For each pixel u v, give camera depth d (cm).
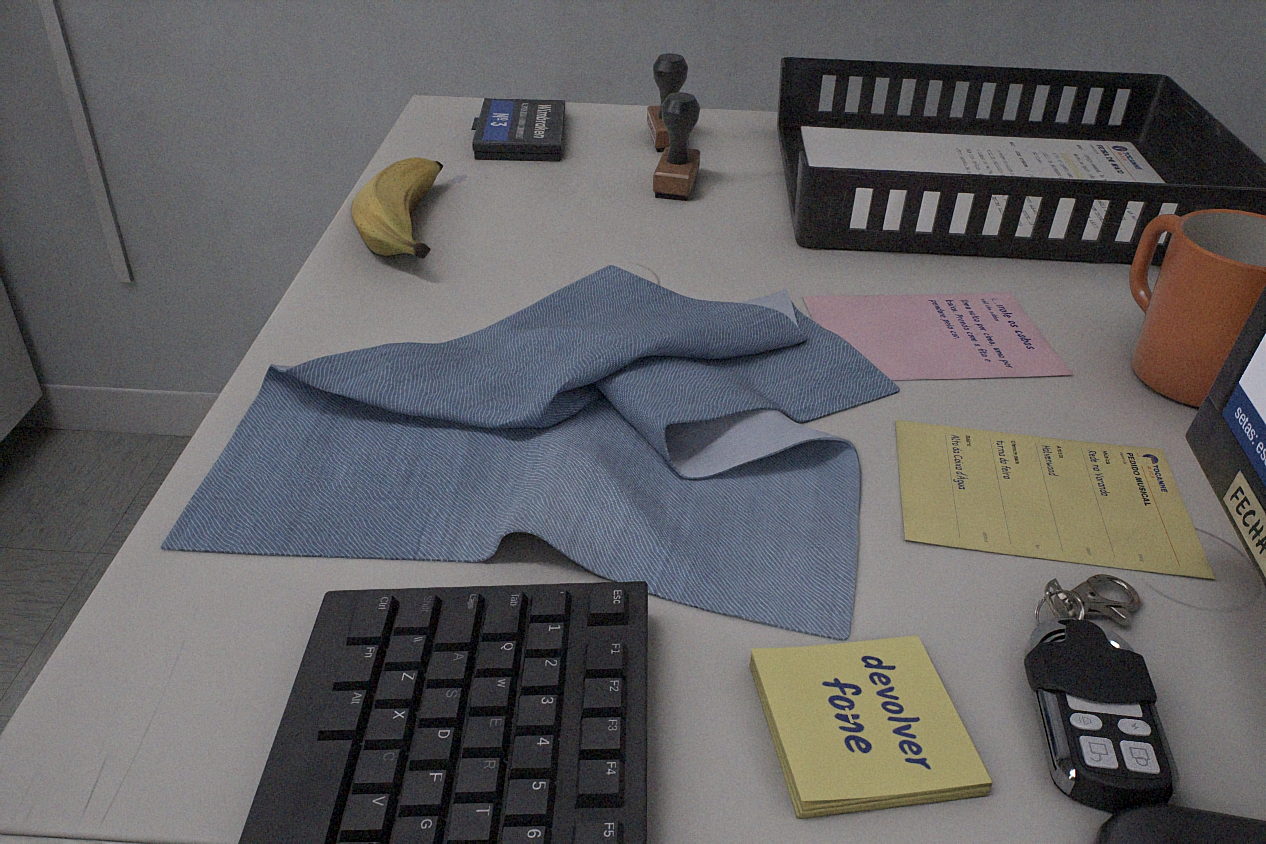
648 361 61.6
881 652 46.0
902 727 42.8
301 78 146.0
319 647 44.8
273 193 156.3
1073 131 97.8
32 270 165.9
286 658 45.8
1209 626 49.0
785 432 57.3
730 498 55.1
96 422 182.1
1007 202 75.9
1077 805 41.1
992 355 67.6
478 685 41.9
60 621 148.0
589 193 86.0
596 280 73.7
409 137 94.5
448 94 146.3
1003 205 84.4
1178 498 56.5
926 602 49.7
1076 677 43.7
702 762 42.2
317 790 38.4
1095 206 84.8
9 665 141.4
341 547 51.3
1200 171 87.2
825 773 40.7
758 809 40.5
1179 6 103.5
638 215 82.9
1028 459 58.9
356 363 59.8
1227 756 43.2
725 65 142.2
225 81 146.8
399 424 59.5
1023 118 97.4
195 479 55.3
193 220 159.5
